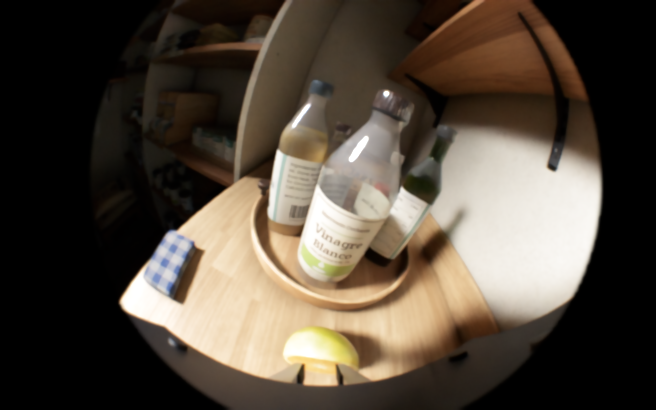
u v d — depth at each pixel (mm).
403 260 278
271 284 182
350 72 614
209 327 75
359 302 158
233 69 572
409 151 742
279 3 302
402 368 94
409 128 712
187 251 130
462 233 294
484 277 181
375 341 140
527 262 103
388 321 177
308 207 243
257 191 369
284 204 219
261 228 237
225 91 620
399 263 278
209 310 95
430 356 108
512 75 135
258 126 407
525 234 130
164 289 61
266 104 397
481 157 296
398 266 269
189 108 429
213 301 109
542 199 110
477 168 304
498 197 221
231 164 437
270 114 452
